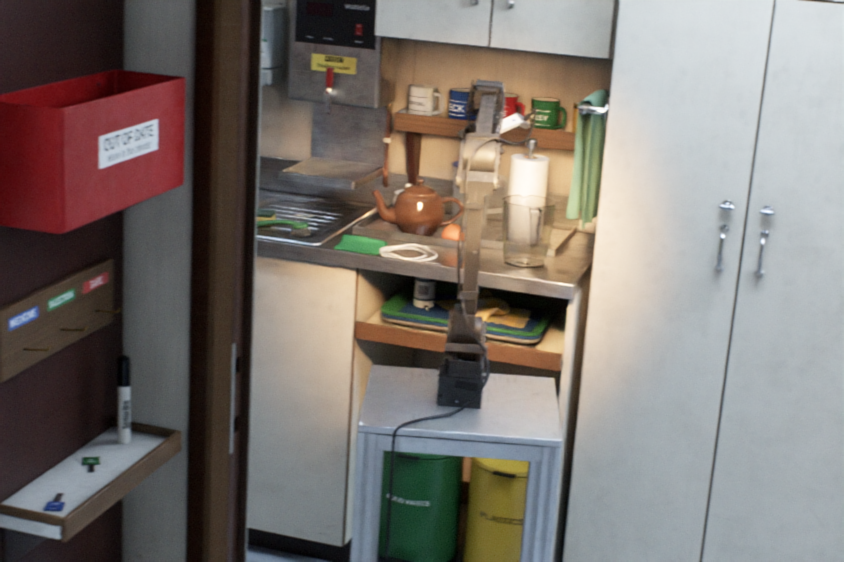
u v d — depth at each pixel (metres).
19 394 1.811
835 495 3.361
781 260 3.258
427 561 3.800
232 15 1.904
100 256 1.963
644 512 3.520
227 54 1.915
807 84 3.142
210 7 1.897
